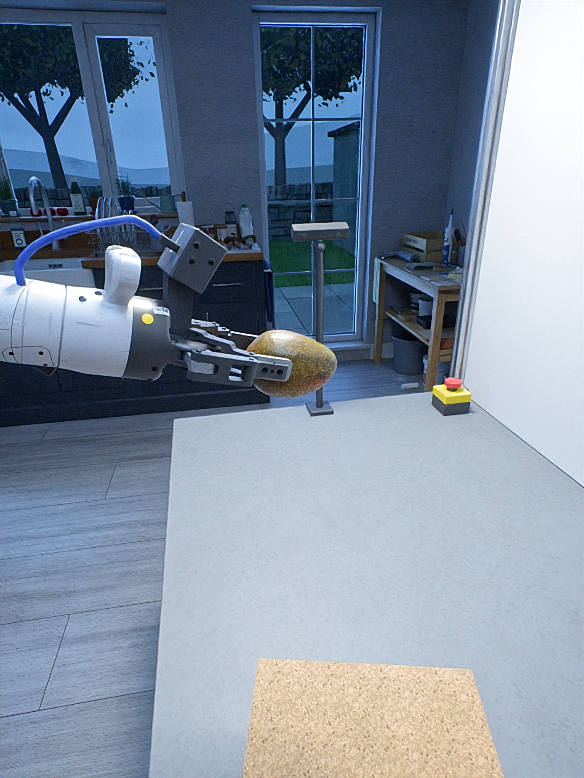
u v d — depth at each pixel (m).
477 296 1.179
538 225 0.950
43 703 1.302
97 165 3.000
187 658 0.602
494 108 1.015
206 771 0.490
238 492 0.911
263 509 0.863
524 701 0.546
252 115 2.846
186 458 1.026
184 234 0.412
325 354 0.482
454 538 0.784
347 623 0.642
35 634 1.497
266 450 1.048
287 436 1.102
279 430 1.129
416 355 3.217
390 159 3.063
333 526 0.817
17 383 2.685
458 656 0.596
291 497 0.893
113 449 2.495
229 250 2.575
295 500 0.885
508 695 0.552
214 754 0.504
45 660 1.416
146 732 1.226
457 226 3.110
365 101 3.002
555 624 0.635
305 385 0.478
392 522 0.823
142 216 2.956
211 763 0.496
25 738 1.225
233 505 0.876
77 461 2.398
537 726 0.522
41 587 1.666
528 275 0.992
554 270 0.919
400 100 2.936
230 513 0.855
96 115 2.881
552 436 0.969
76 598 1.617
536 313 0.979
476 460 0.992
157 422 2.757
